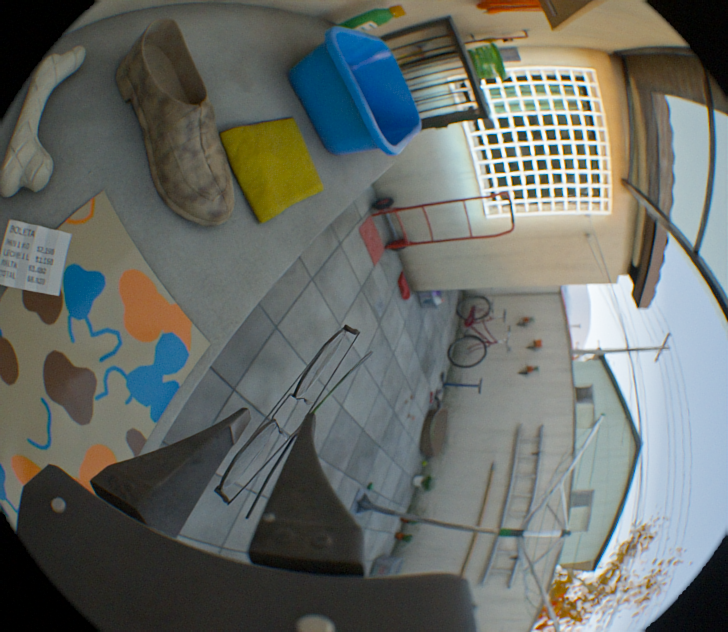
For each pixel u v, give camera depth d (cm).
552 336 413.4
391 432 254.9
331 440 173.4
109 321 17.3
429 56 121.8
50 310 11.1
